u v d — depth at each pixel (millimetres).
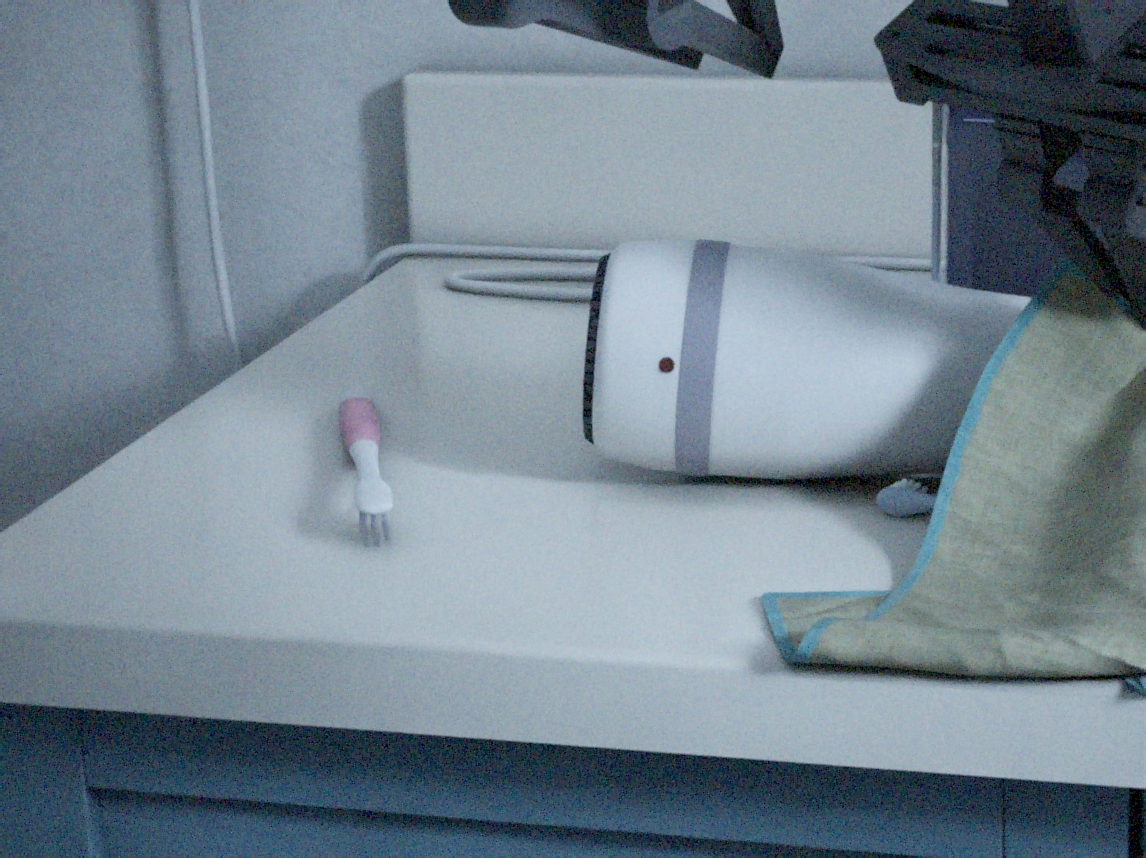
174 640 885
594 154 1357
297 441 1077
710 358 966
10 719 939
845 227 1339
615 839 908
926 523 965
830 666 839
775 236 1349
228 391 1148
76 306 1473
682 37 716
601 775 893
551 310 1271
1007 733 829
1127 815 855
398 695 873
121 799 948
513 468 1037
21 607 901
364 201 1417
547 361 1184
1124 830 857
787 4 1334
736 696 845
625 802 894
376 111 1400
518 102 1358
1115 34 870
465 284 1305
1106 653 813
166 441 1080
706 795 887
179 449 1069
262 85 1410
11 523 1524
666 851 905
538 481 1021
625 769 890
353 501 1002
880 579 911
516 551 945
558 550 945
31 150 1451
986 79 879
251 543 959
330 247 1429
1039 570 890
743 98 1331
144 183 1442
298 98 1407
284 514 989
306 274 1437
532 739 866
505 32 1371
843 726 840
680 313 970
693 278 976
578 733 862
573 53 1367
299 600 902
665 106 1341
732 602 892
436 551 947
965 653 820
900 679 833
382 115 1400
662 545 948
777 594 890
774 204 1344
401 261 1374
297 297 1442
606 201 1363
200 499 1008
